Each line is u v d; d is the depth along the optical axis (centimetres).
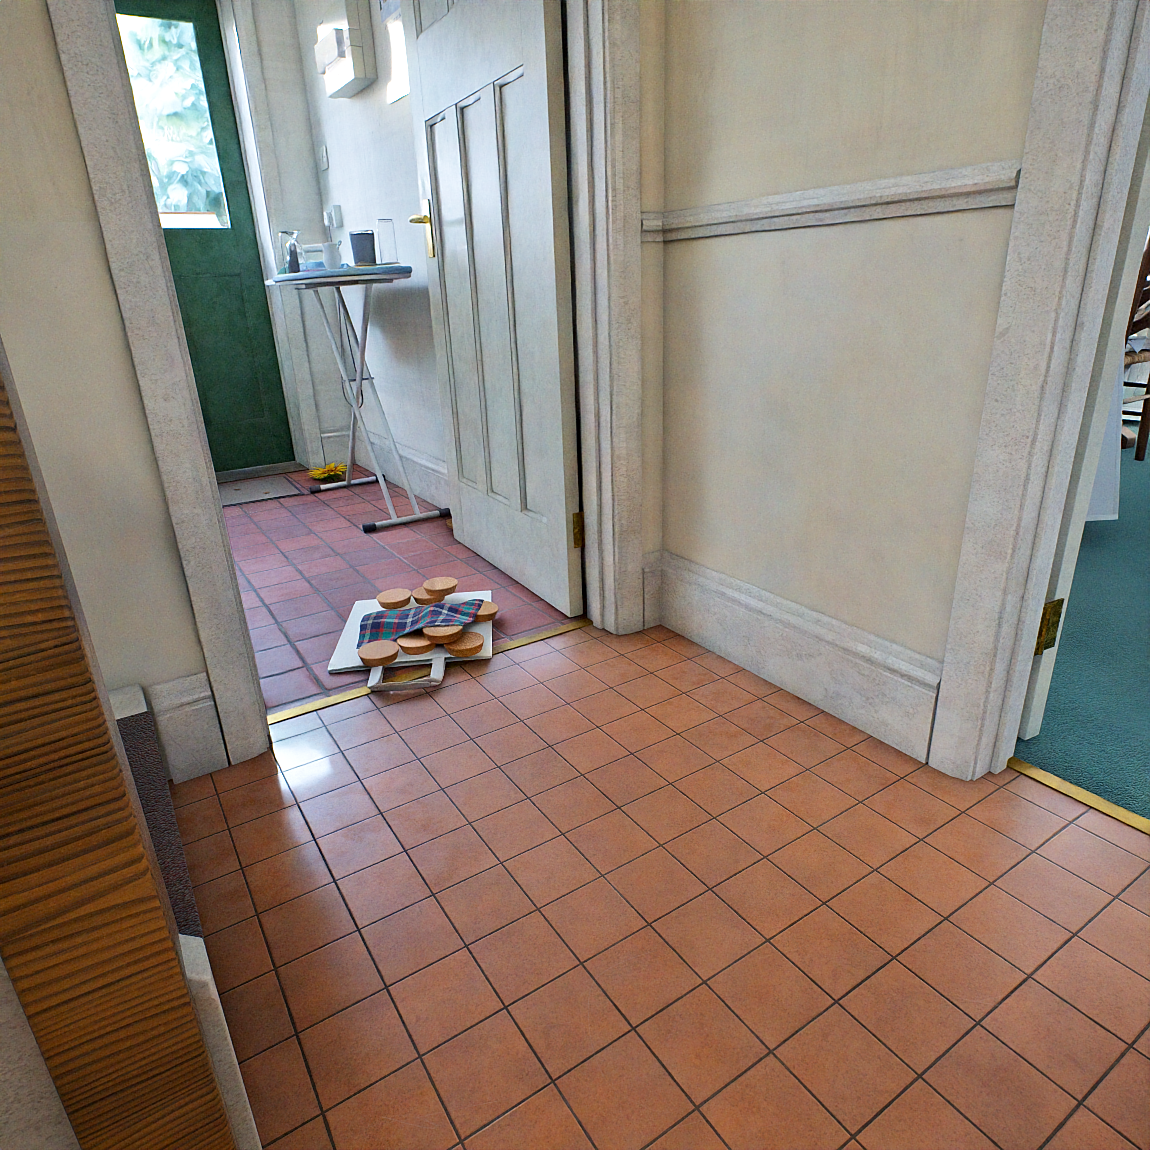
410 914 105.1
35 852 46.1
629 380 164.6
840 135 121.5
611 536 177.3
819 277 130.9
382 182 280.3
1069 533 122.5
